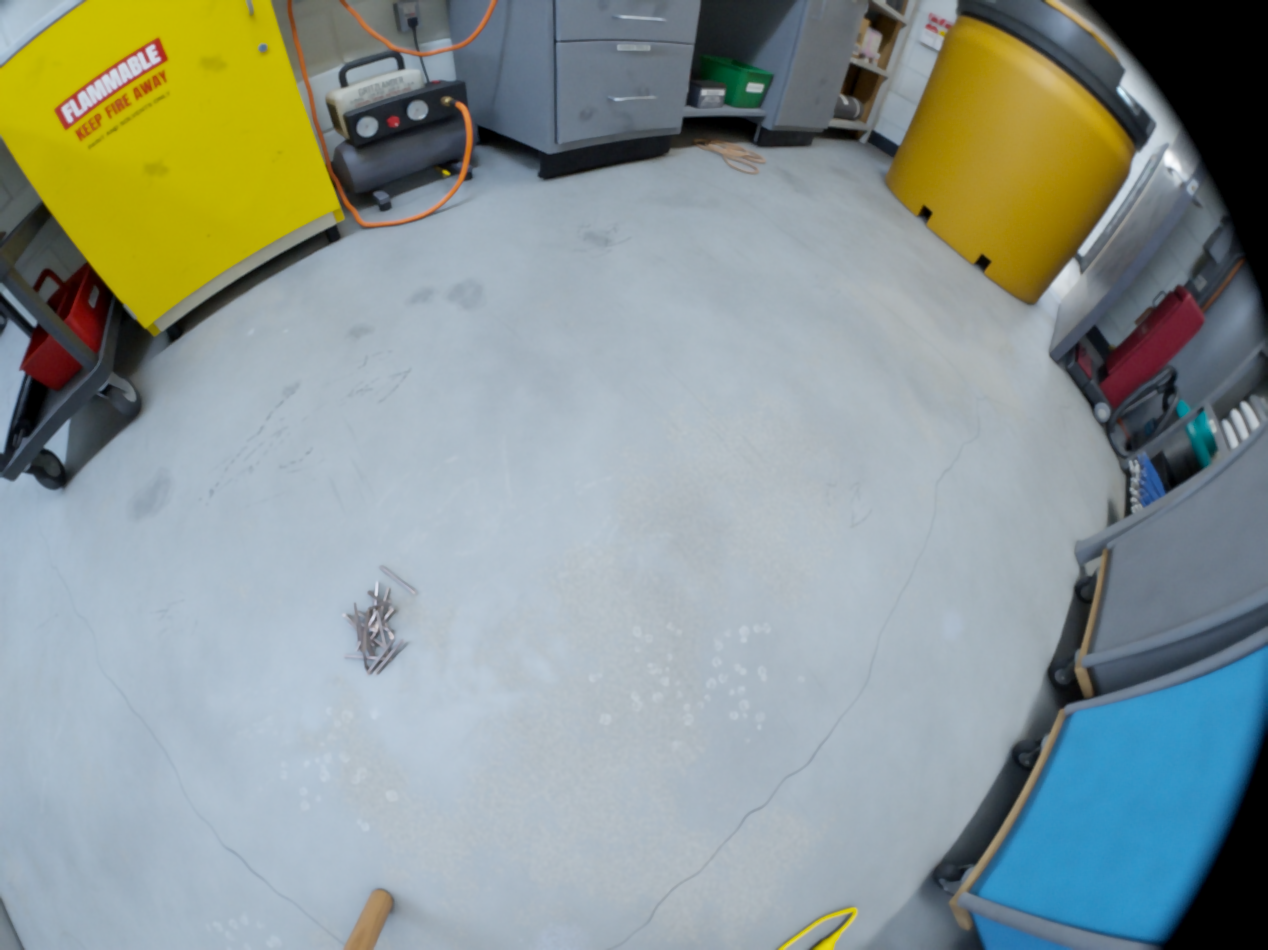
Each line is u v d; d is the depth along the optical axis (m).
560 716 0.504
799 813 0.434
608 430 0.655
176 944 0.328
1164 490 0.370
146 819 0.420
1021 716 0.428
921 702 0.471
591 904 0.407
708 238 0.868
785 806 0.440
